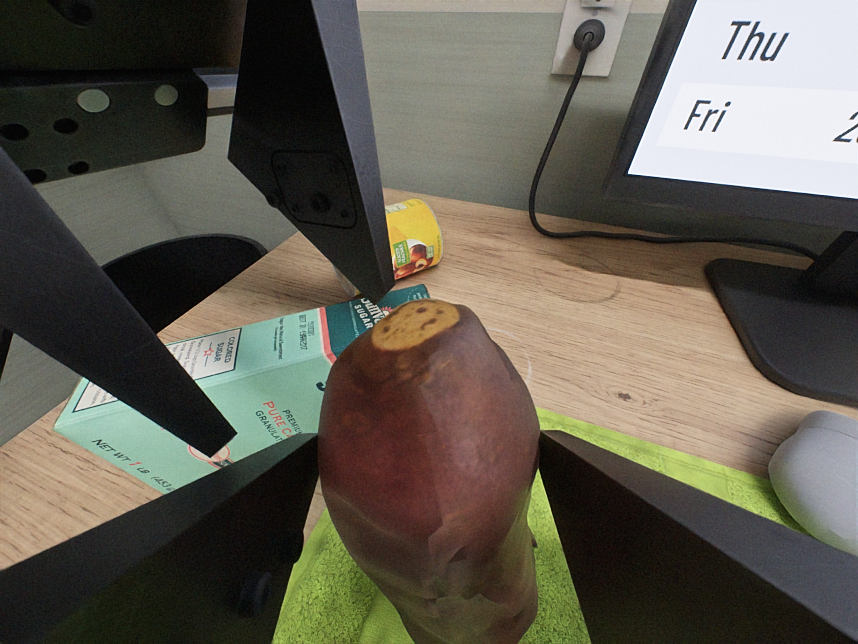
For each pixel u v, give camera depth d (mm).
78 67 64
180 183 806
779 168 207
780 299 313
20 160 66
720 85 193
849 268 303
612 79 391
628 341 287
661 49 192
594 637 61
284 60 79
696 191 229
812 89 182
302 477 78
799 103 187
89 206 759
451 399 60
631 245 407
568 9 362
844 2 161
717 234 460
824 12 165
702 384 254
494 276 356
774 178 211
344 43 78
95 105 69
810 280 323
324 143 88
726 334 294
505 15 388
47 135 66
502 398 67
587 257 386
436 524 62
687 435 223
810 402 242
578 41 356
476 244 406
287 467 69
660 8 341
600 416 233
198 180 775
